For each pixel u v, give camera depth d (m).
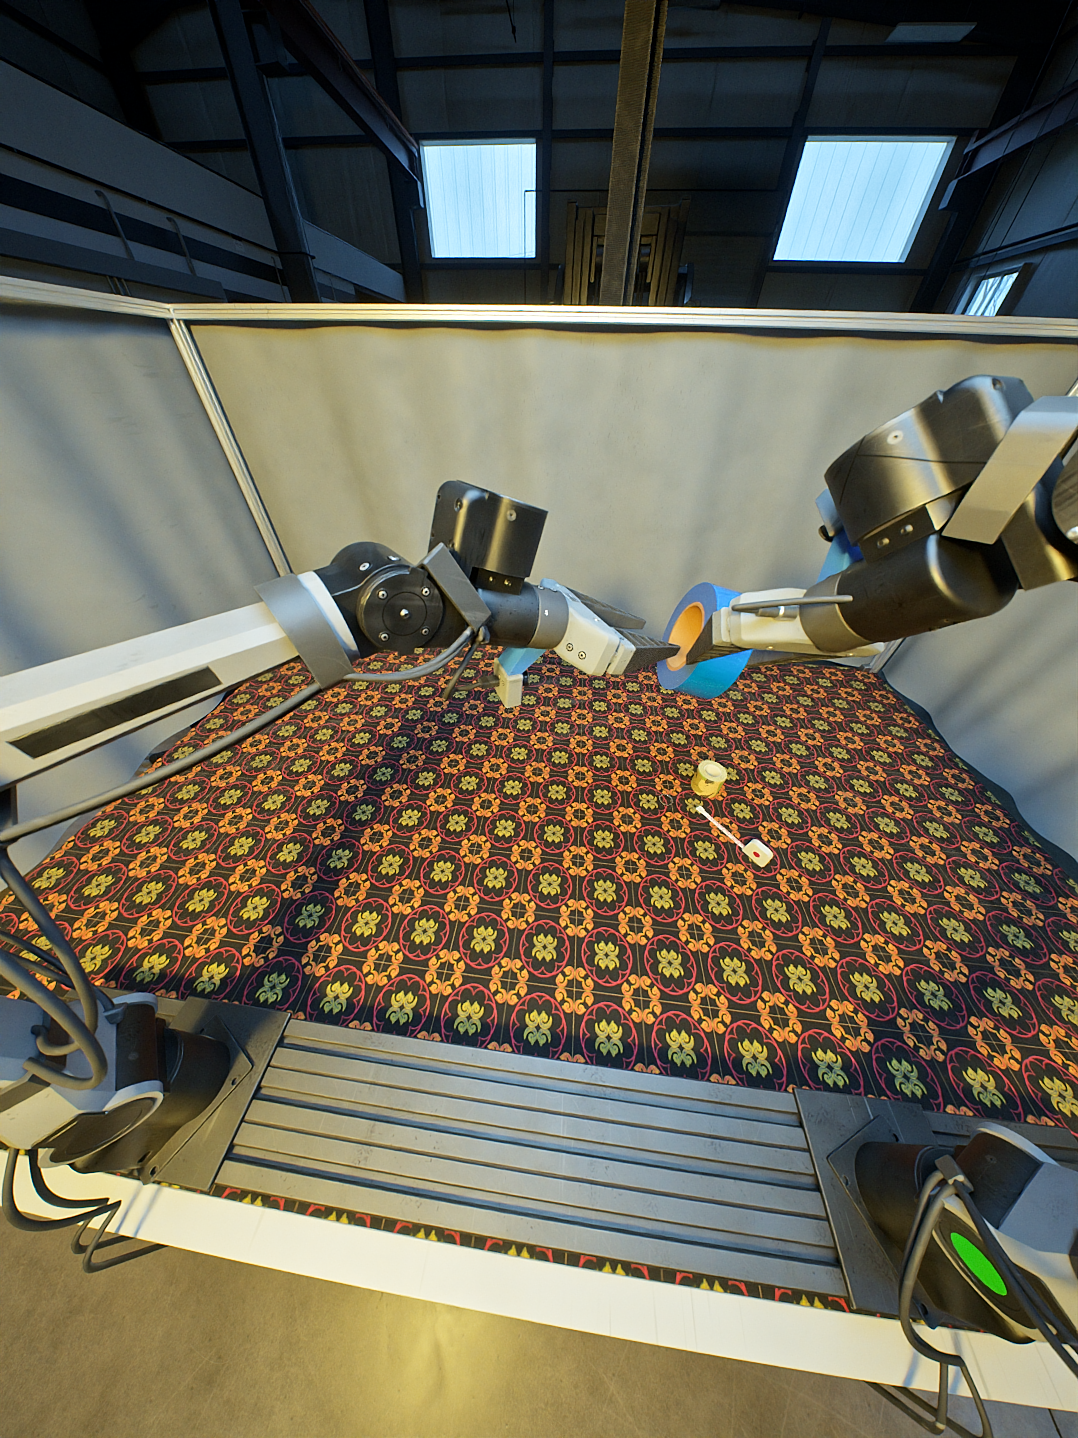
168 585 0.757
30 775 0.160
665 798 0.696
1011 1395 0.279
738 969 0.494
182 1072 0.326
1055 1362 0.289
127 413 0.660
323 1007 0.457
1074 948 0.514
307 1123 0.358
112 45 7.341
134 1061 0.288
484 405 0.755
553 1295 0.314
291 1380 0.685
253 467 0.870
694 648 0.370
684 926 0.532
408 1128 0.357
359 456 0.838
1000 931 0.530
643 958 0.502
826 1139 0.351
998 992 0.476
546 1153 0.347
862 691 0.949
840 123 7.280
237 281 4.907
